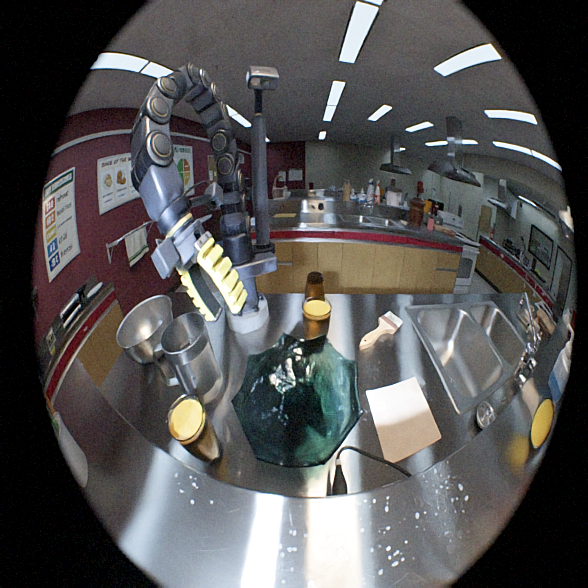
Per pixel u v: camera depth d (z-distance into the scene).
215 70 1.288
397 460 0.254
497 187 2.879
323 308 0.486
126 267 1.532
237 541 0.086
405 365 0.450
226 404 0.372
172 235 0.151
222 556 0.065
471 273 2.198
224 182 0.415
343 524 0.108
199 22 0.429
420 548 0.053
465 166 2.963
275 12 0.619
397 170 4.218
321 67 1.605
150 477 0.103
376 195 2.359
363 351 0.509
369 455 0.235
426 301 0.701
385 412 0.347
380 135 4.516
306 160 6.816
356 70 1.557
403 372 0.432
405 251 1.982
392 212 2.383
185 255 0.157
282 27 0.837
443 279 2.097
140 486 0.082
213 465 0.251
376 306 0.688
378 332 0.545
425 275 2.090
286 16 0.688
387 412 0.346
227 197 0.440
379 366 0.460
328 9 0.589
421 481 0.123
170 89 0.115
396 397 0.372
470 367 0.527
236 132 4.312
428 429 0.285
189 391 0.333
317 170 6.971
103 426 0.105
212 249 0.182
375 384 0.416
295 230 1.951
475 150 2.222
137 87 0.659
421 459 0.240
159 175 0.120
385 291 2.206
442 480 0.110
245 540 0.089
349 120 3.732
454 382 0.545
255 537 0.094
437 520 0.072
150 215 0.136
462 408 0.290
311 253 2.049
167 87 0.108
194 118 2.460
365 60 1.285
